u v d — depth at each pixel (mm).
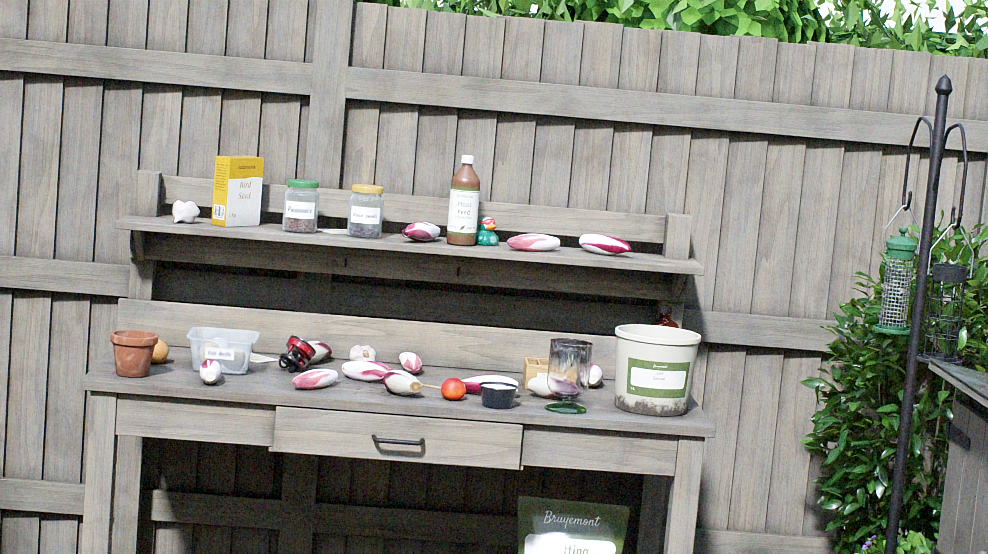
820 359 4923
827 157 4858
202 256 4696
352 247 4582
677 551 4348
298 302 4822
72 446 4871
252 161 4652
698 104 4799
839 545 4614
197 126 4780
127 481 4782
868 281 4913
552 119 4817
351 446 4268
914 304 4040
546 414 4285
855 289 4906
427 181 4825
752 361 4926
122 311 4705
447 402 4324
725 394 4930
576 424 4283
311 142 4769
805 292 4905
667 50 4809
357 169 4810
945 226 4892
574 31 4785
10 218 4784
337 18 4730
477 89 4770
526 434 4301
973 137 4841
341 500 4921
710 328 4878
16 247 4805
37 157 4772
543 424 4280
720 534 4952
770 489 4976
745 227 4872
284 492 4886
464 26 4769
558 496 4949
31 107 4758
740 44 4816
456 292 4837
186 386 4248
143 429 4261
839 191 4866
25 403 4855
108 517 4280
